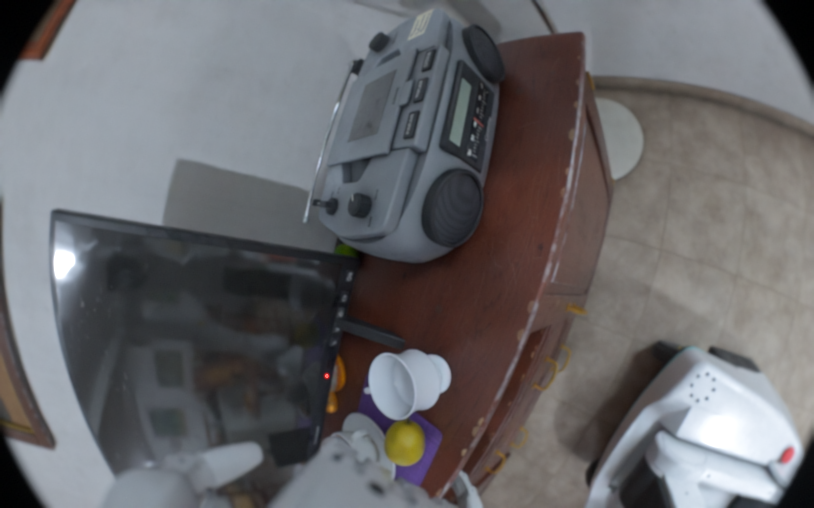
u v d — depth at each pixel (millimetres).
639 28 365
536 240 262
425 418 336
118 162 252
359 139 286
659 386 366
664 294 570
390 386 317
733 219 391
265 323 315
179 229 221
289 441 384
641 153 636
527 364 481
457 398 306
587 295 689
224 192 417
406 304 389
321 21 409
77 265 129
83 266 135
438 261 355
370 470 69
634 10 316
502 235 292
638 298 634
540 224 260
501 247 292
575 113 232
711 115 406
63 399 175
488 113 272
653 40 371
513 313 272
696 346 460
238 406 306
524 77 278
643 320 611
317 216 569
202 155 366
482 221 313
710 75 312
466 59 236
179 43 247
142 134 270
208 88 327
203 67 302
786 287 212
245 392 311
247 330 298
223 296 268
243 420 314
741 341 335
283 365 347
